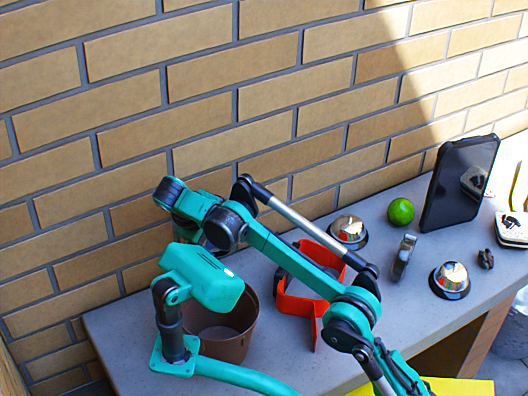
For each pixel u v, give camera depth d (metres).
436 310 1.148
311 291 1.174
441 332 1.140
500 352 1.845
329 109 1.132
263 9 0.920
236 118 1.033
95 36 0.804
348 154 1.242
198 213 0.857
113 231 1.038
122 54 0.841
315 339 1.054
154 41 0.856
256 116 1.053
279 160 1.145
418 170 1.415
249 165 1.112
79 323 1.126
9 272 0.964
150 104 0.921
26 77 0.781
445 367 1.570
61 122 0.855
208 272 0.739
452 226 1.307
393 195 1.369
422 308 1.151
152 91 0.909
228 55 0.939
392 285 1.190
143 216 1.053
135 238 1.073
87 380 1.252
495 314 1.390
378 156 1.297
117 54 0.837
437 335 1.138
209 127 1.010
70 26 0.771
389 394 0.777
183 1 0.841
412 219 1.277
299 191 1.231
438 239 1.279
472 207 1.288
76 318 1.115
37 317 1.058
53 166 0.891
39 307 1.046
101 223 1.011
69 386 1.228
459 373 1.531
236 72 0.968
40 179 0.891
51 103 0.827
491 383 1.140
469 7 1.160
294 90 1.056
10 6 0.709
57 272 1.021
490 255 1.222
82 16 0.772
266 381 0.805
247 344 1.020
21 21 0.727
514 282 1.205
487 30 1.233
